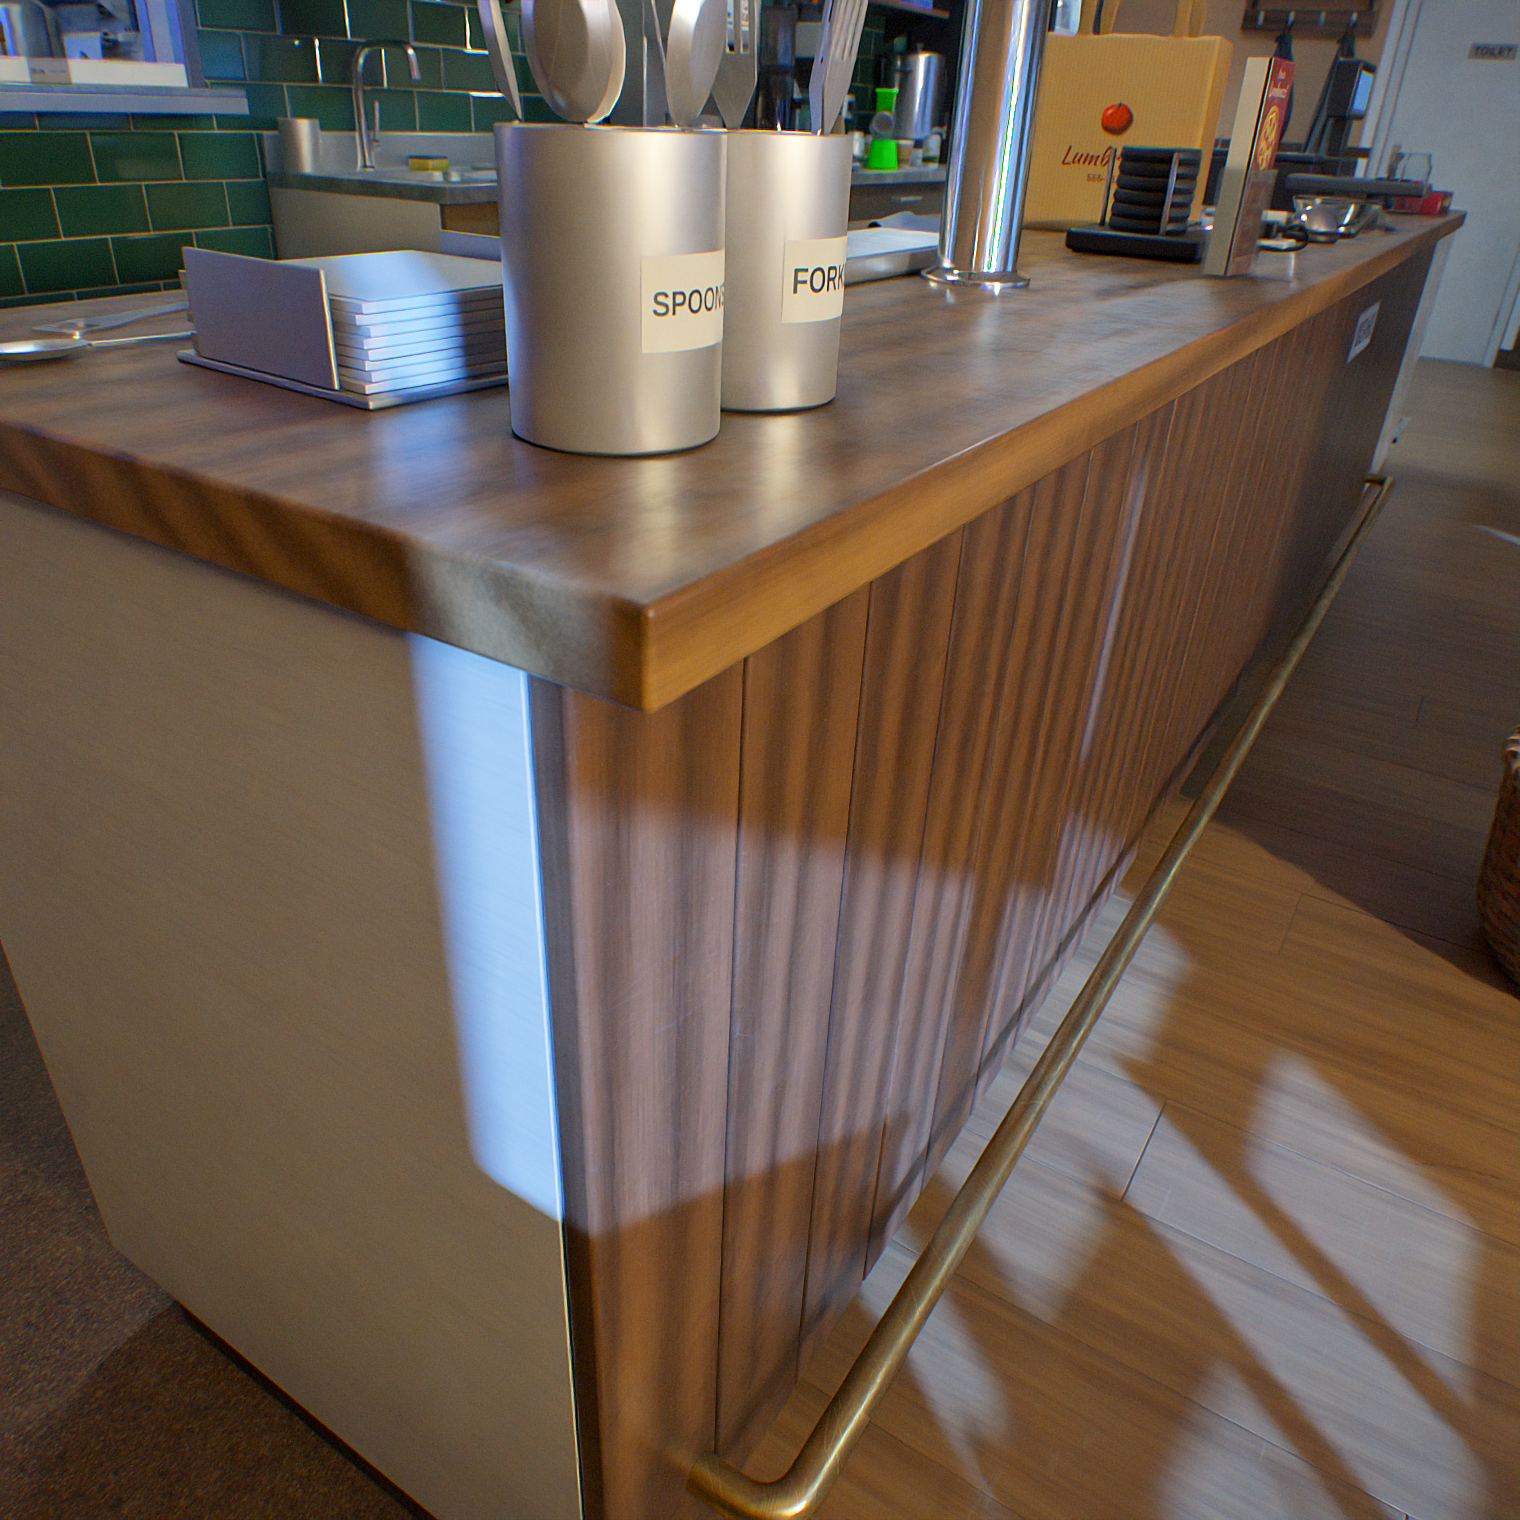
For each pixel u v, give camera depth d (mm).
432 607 419
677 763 502
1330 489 2570
